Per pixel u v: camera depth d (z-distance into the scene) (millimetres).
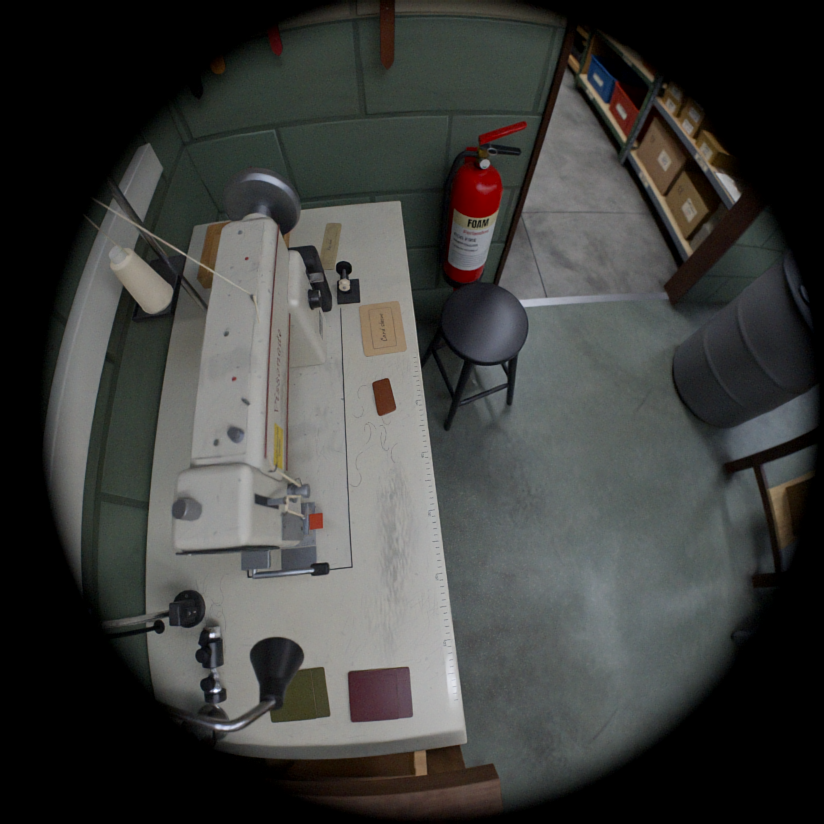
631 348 1648
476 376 1560
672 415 1538
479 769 418
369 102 757
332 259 777
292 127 780
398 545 583
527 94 776
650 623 1236
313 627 533
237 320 408
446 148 897
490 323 1096
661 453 1473
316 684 502
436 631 540
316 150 847
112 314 494
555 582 1283
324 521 590
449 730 490
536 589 1273
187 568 550
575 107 2371
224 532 314
